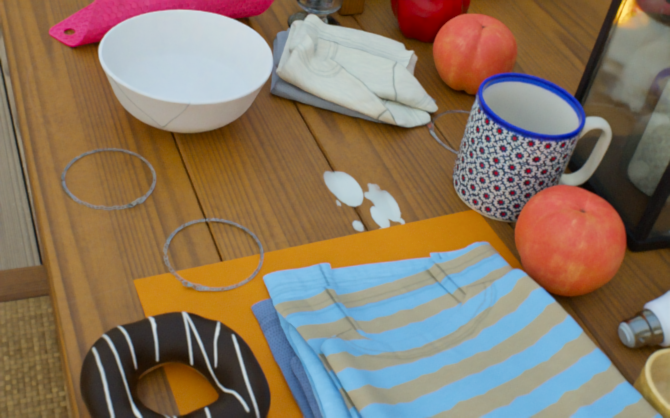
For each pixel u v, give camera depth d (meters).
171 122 0.731
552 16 1.071
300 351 0.581
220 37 0.829
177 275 0.641
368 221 0.724
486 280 0.659
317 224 0.712
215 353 0.558
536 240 0.658
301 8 0.995
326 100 0.831
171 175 0.733
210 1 0.904
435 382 0.570
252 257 0.670
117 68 0.784
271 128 0.806
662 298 0.655
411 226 0.725
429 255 0.701
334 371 0.555
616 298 0.694
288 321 0.595
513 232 0.739
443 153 0.814
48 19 0.899
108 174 0.723
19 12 0.901
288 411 0.565
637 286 0.708
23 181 1.780
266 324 0.614
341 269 0.671
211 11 0.910
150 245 0.666
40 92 0.798
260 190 0.735
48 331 0.951
